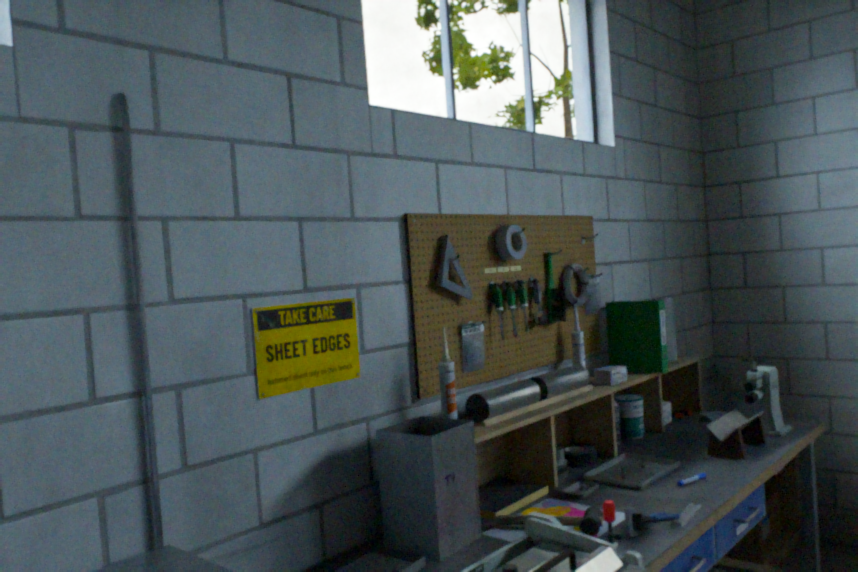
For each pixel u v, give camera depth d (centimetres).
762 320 405.4
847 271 375.6
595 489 244.3
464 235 250.6
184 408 171.8
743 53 402.4
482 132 263.1
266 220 191.3
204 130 178.2
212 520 176.4
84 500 154.0
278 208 194.1
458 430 202.4
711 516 215.6
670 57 391.3
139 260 162.5
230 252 182.5
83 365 154.7
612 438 282.0
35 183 148.6
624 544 196.5
